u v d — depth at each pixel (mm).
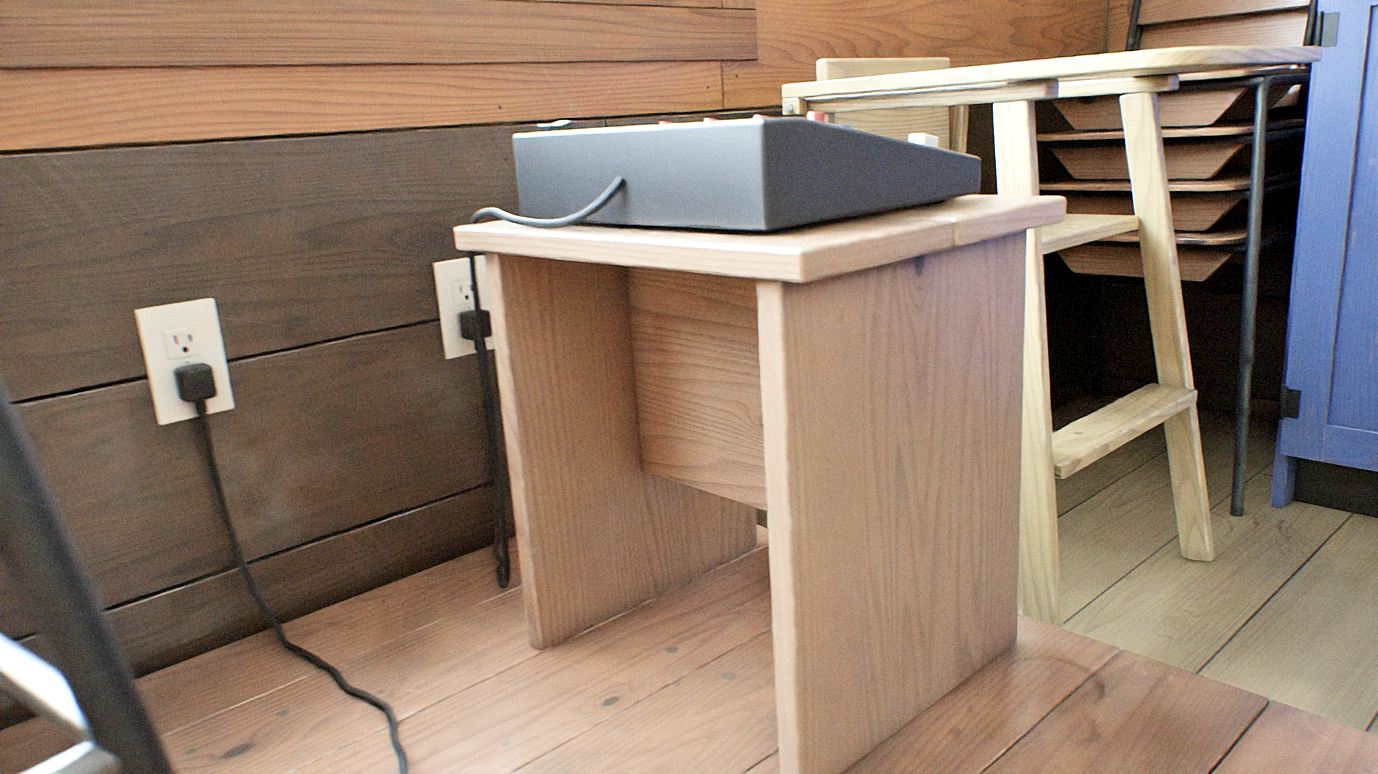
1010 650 936
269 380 1056
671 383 978
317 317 1081
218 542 1045
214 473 1007
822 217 709
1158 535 1619
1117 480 1859
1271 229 1756
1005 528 899
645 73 1338
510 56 1185
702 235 712
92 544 963
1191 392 1422
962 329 800
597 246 757
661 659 960
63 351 923
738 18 1427
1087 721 822
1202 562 1517
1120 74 1199
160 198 959
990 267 815
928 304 761
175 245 974
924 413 780
